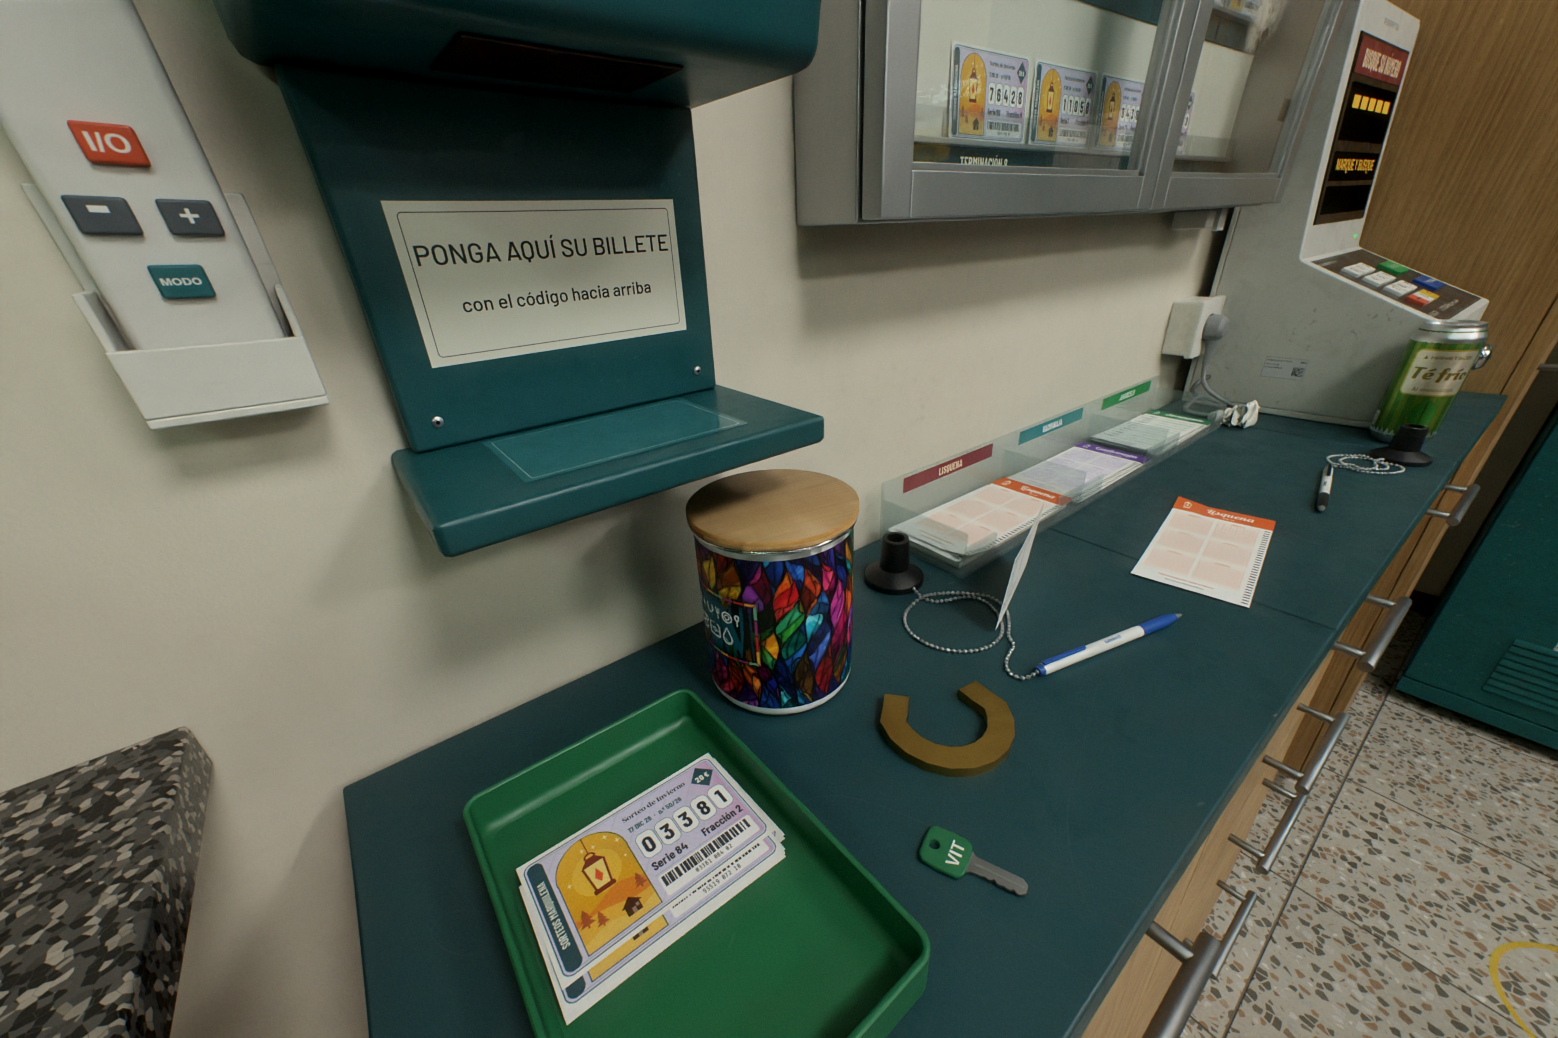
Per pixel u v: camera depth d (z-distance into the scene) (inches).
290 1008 15.25
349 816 12.95
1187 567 20.60
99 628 10.73
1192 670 16.00
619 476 10.86
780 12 9.86
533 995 9.28
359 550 12.76
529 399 13.23
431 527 9.35
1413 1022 39.92
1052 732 14.27
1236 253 34.42
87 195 8.59
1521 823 52.02
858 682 16.13
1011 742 13.71
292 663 12.68
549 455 11.80
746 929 10.36
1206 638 17.18
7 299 9.03
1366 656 22.61
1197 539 22.35
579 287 13.10
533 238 12.21
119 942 8.27
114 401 9.93
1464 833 51.19
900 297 20.56
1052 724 14.49
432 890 11.39
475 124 11.03
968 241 21.82
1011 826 12.10
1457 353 27.82
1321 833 51.16
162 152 8.85
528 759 14.15
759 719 15.05
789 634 13.77
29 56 8.02
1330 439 31.33
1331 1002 40.75
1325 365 32.94
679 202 13.89
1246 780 24.92
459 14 7.68
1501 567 55.43
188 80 9.37
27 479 9.68
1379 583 43.63
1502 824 51.93
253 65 9.70
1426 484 25.92
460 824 12.64
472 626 14.87
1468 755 58.12
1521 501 53.36
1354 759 57.89
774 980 9.65
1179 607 18.57
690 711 14.76
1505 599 55.89
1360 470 27.55
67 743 11.01
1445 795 54.33
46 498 9.86
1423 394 28.86
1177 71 20.88
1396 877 47.94
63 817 10.12
